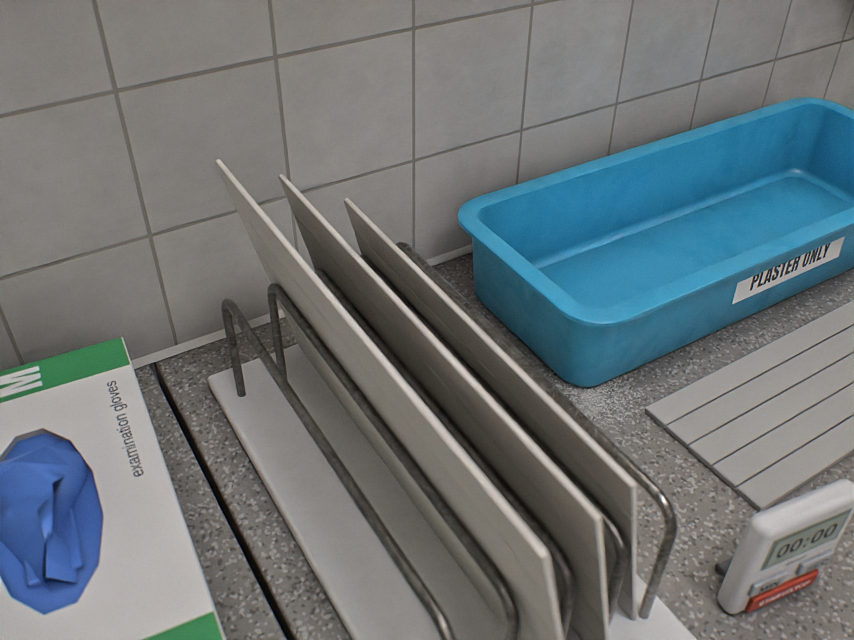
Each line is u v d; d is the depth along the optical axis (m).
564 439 0.369
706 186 0.743
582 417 0.411
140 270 0.543
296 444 0.513
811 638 0.422
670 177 0.710
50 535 0.378
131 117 0.483
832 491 0.403
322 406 0.539
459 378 0.357
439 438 0.309
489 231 0.585
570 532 0.328
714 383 0.564
